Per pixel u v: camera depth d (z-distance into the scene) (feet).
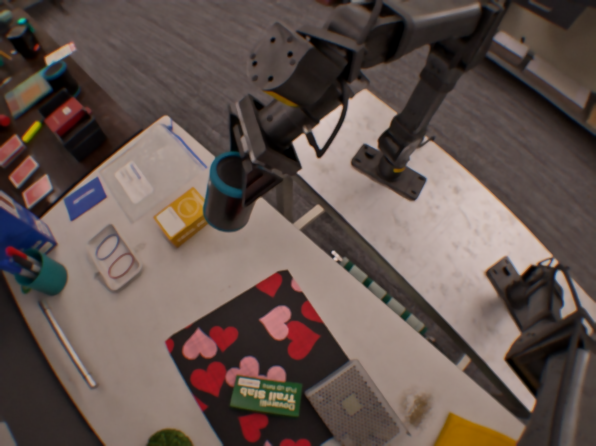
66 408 1.443
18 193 2.349
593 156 5.906
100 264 1.870
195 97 6.300
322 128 2.707
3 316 1.540
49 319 1.543
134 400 1.563
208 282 1.862
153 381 1.615
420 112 1.809
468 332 1.995
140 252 1.934
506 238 2.288
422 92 1.733
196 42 7.139
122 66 6.847
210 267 1.901
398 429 1.409
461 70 1.469
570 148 5.971
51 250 1.923
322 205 2.540
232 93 6.334
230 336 1.728
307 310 1.793
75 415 1.462
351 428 1.502
